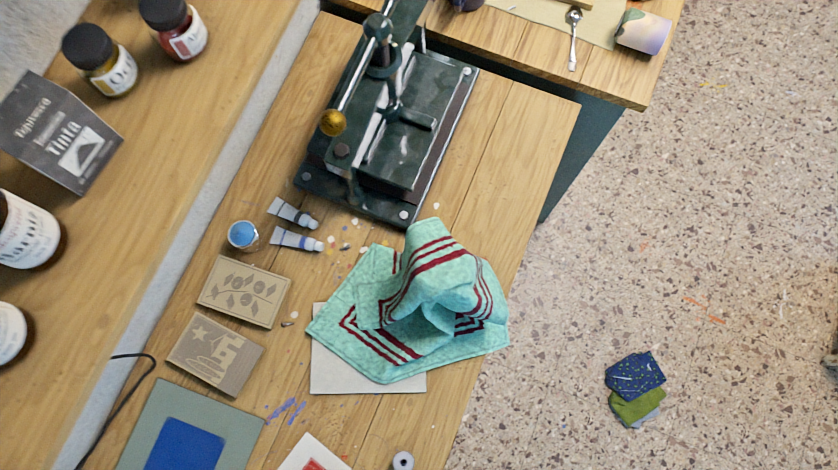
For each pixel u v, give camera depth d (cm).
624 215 207.0
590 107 129.2
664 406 190.7
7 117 53.3
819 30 224.3
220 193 119.6
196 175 62.9
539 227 206.3
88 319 59.2
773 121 215.2
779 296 199.2
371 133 99.5
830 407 190.0
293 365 110.8
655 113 216.6
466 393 109.2
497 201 118.5
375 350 110.3
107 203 62.2
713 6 227.5
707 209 207.2
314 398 109.3
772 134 213.9
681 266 202.2
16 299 59.8
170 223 61.6
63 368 58.0
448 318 107.4
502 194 118.9
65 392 57.4
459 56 131.0
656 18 116.0
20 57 62.9
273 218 118.2
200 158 63.4
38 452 56.0
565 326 197.5
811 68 220.4
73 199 62.4
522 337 196.7
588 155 149.1
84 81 65.9
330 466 106.2
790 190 208.5
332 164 95.6
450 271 95.2
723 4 227.7
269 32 67.1
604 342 196.0
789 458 186.3
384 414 108.4
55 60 66.6
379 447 107.0
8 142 52.7
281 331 112.5
